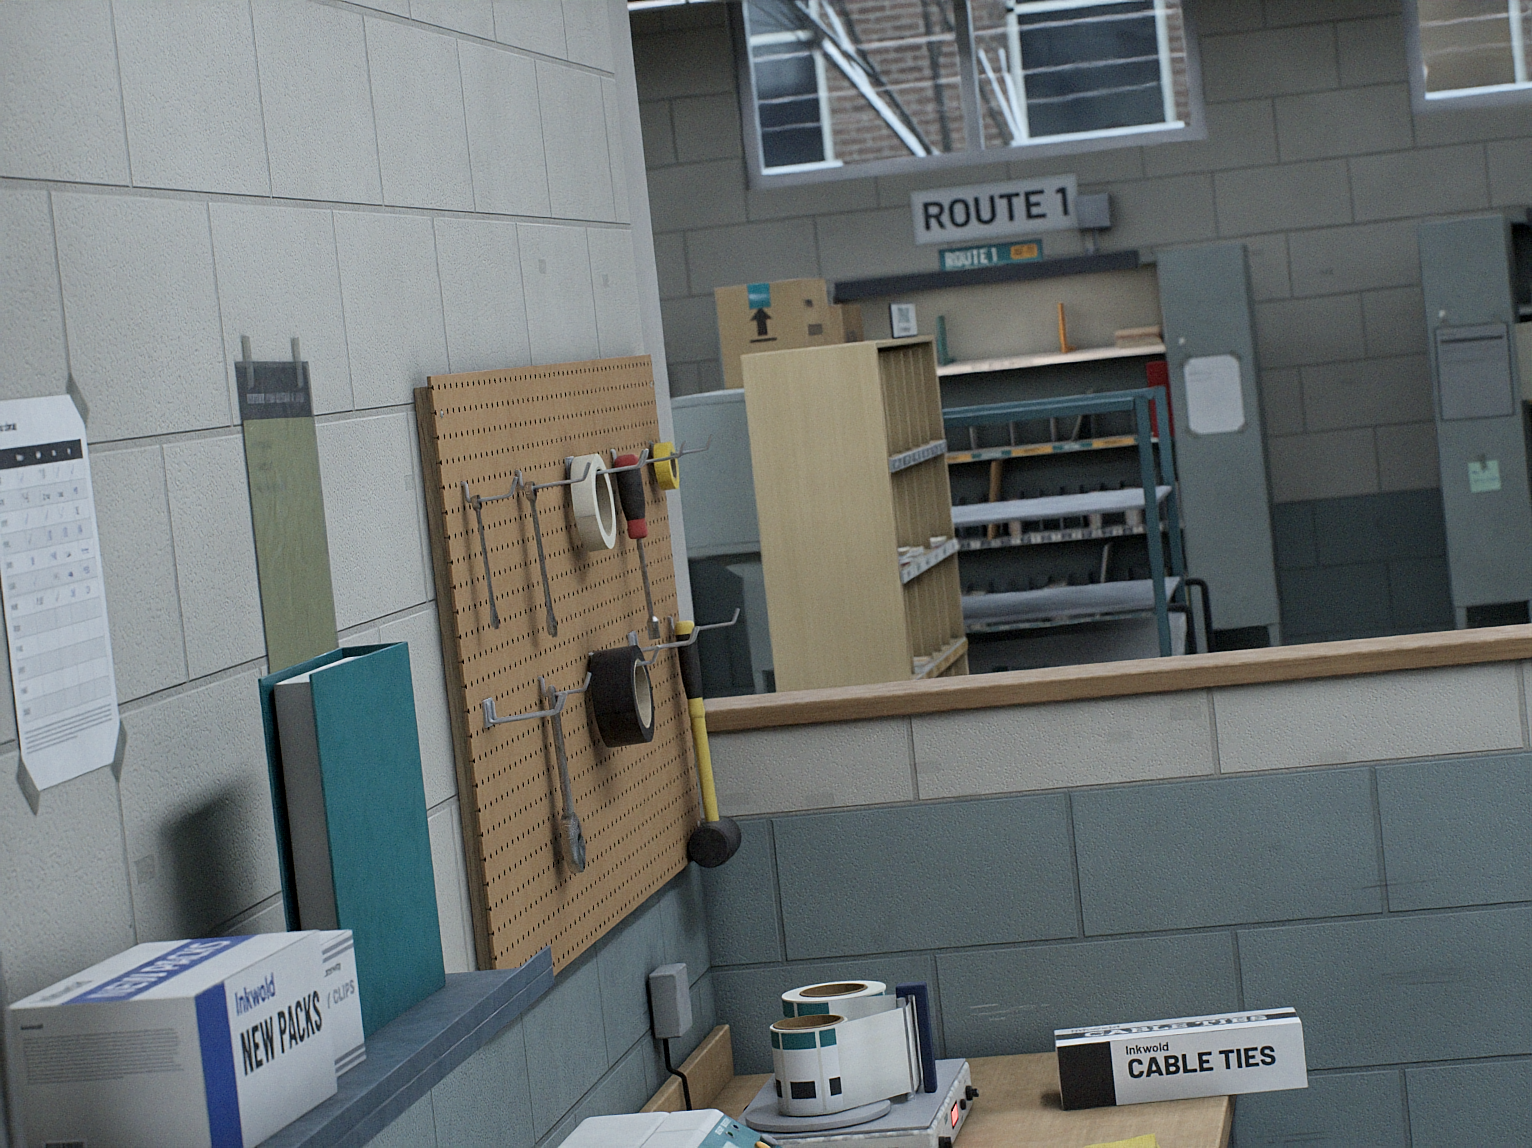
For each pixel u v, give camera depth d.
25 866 2.754
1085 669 5.233
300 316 3.585
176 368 3.205
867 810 5.208
